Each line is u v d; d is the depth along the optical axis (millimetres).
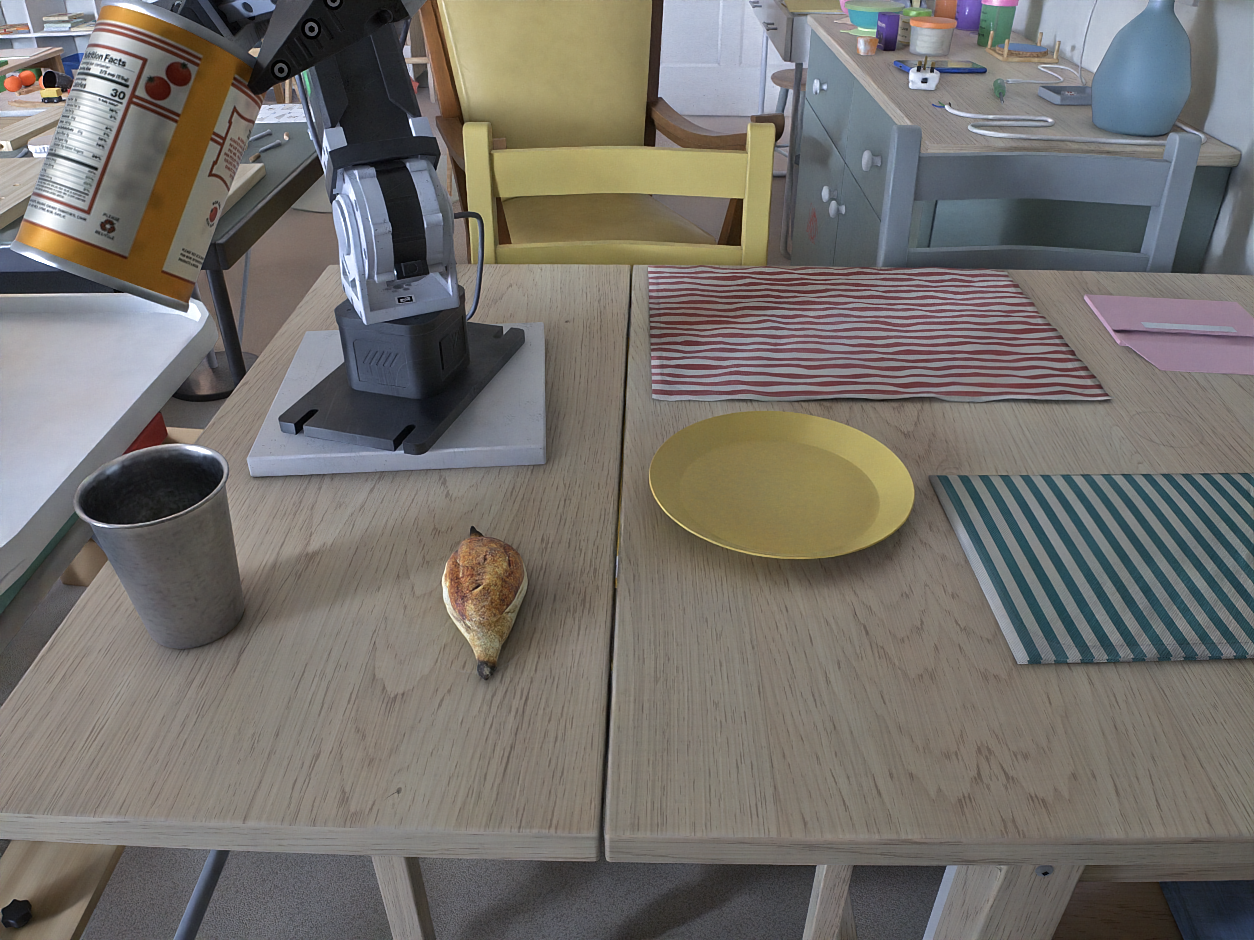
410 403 766
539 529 673
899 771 496
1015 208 1363
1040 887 527
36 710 531
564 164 1179
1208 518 674
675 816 474
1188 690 541
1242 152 1303
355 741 515
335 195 753
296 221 3461
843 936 1009
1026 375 859
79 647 574
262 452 724
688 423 793
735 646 575
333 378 802
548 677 554
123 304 977
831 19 2249
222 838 477
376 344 755
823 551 640
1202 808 473
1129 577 620
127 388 843
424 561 644
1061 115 1455
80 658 566
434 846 474
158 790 486
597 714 530
